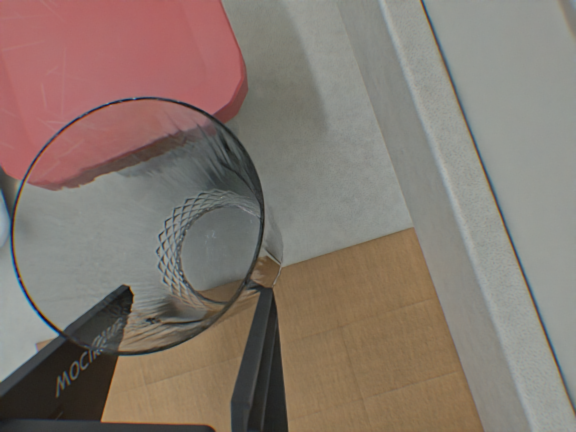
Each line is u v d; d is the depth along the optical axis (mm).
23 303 242
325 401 222
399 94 184
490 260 160
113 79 159
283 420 138
